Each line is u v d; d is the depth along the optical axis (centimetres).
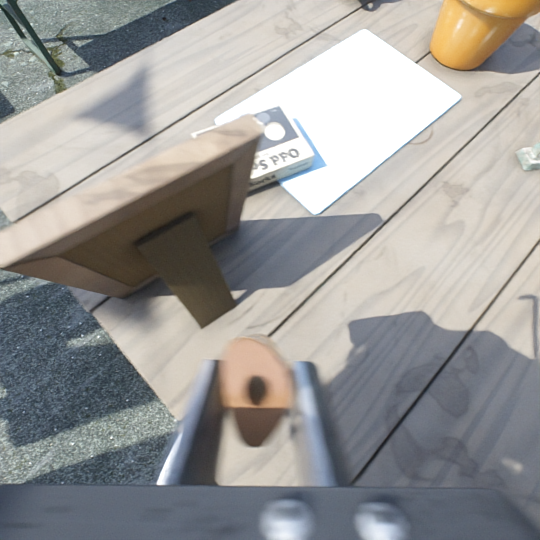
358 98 45.6
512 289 36.2
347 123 43.7
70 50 150.3
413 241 37.9
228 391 9.4
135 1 166.2
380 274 36.1
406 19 53.8
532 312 35.3
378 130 43.5
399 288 35.6
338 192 39.4
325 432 8.2
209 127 42.8
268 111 39.8
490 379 32.4
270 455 28.9
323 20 52.5
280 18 52.1
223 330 32.8
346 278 35.7
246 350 9.7
